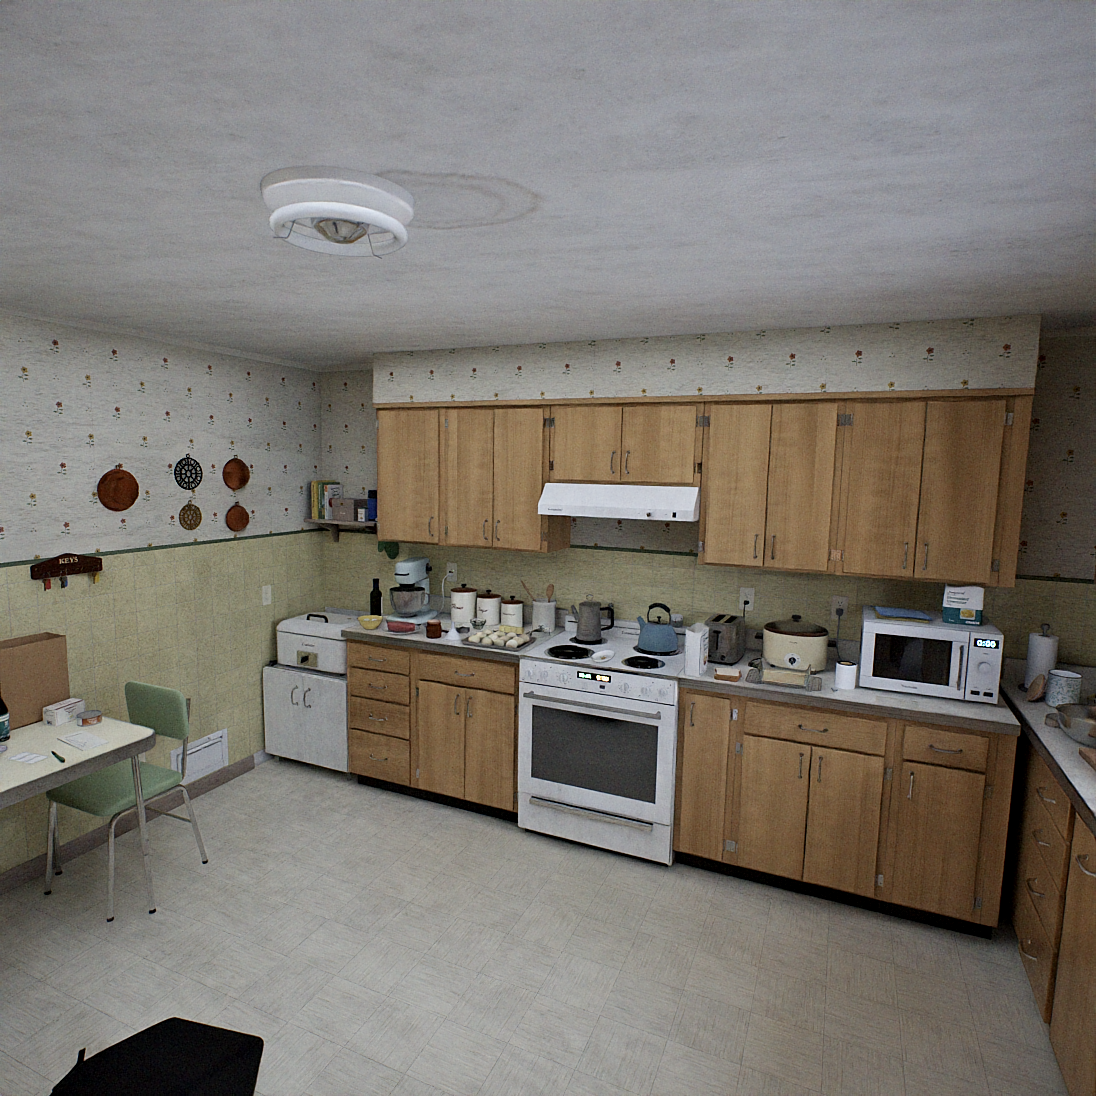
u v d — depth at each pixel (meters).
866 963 2.547
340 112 1.189
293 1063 2.079
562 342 3.354
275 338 3.409
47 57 1.037
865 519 2.884
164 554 3.454
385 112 1.186
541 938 2.653
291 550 4.250
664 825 3.064
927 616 2.857
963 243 1.808
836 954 2.592
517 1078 2.043
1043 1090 2.029
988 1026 2.263
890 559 2.861
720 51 0.995
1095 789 1.981
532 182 1.471
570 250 1.932
